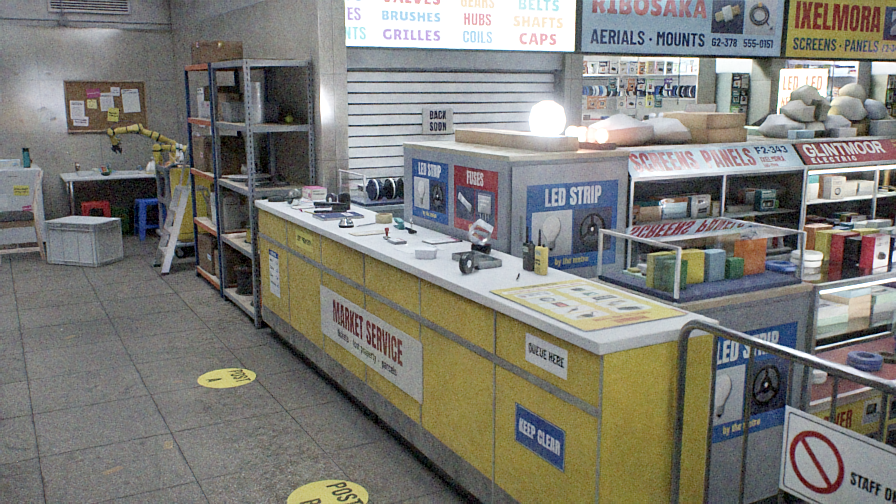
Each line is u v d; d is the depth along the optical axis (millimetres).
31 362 5248
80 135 9733
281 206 5378
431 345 3536
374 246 4013
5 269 7951
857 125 5276
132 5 9762
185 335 5819
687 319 2742
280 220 5264
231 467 3791
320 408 4489
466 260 3392
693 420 2750
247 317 6276
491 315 3072
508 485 3080
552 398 2773
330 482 3645
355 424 4275
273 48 6604
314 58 5812
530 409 2898
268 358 5322
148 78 9984
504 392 3042
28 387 4809
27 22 9276
